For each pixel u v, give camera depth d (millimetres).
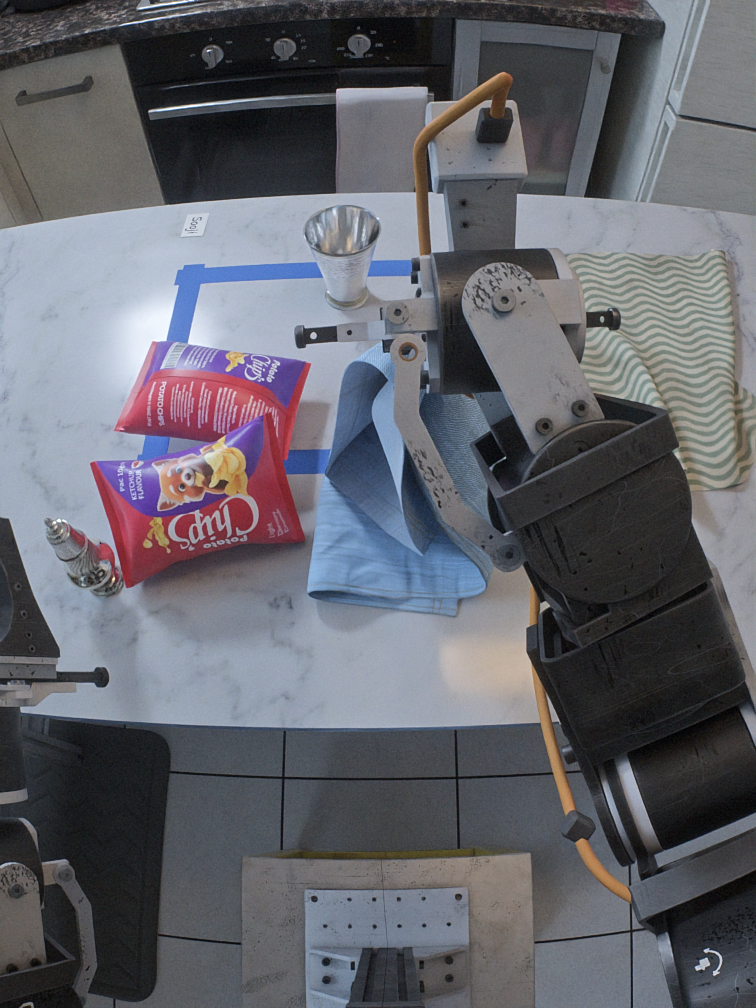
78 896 313
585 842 252
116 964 1075
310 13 977
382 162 1219
